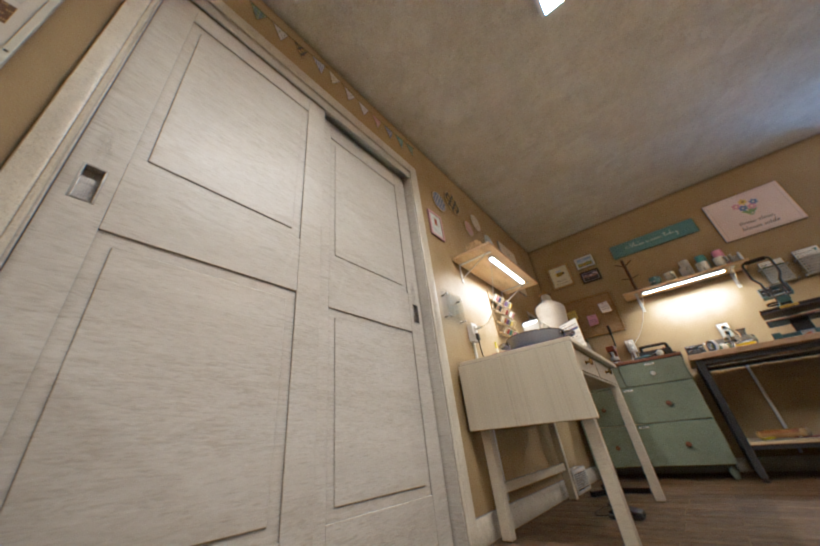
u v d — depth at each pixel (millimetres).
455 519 1285
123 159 844
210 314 859
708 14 1866
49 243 667
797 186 2727
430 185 2437
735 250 2853
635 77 2168
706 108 2431
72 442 585
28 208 643
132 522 603
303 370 1004
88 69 833
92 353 653
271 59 1505
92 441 605
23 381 569
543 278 3906
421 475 1275
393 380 1368
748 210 2868
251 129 1249
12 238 616
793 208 2687
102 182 785
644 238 3327
